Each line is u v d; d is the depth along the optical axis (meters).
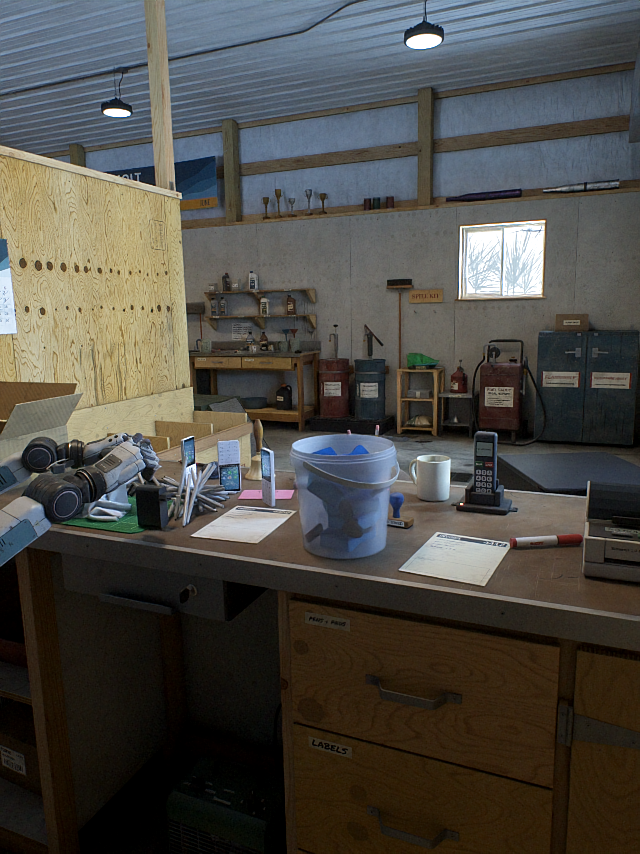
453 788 1.075
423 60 5.984
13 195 2.910
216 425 4.203
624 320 6.392
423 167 6.924
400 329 7.263
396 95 7.003
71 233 3.238
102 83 6.440
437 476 1.462
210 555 1.182
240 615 1.880
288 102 7.158
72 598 1.566
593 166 6.422
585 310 6.517
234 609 1.240
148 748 1.875
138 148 8.501
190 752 2.003
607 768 0.964
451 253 6.946
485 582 1.036
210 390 8.482
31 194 3.001
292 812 1.243
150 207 3.789
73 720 1.590
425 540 1.236
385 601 1.055
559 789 1.018
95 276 3.407
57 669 1.515
